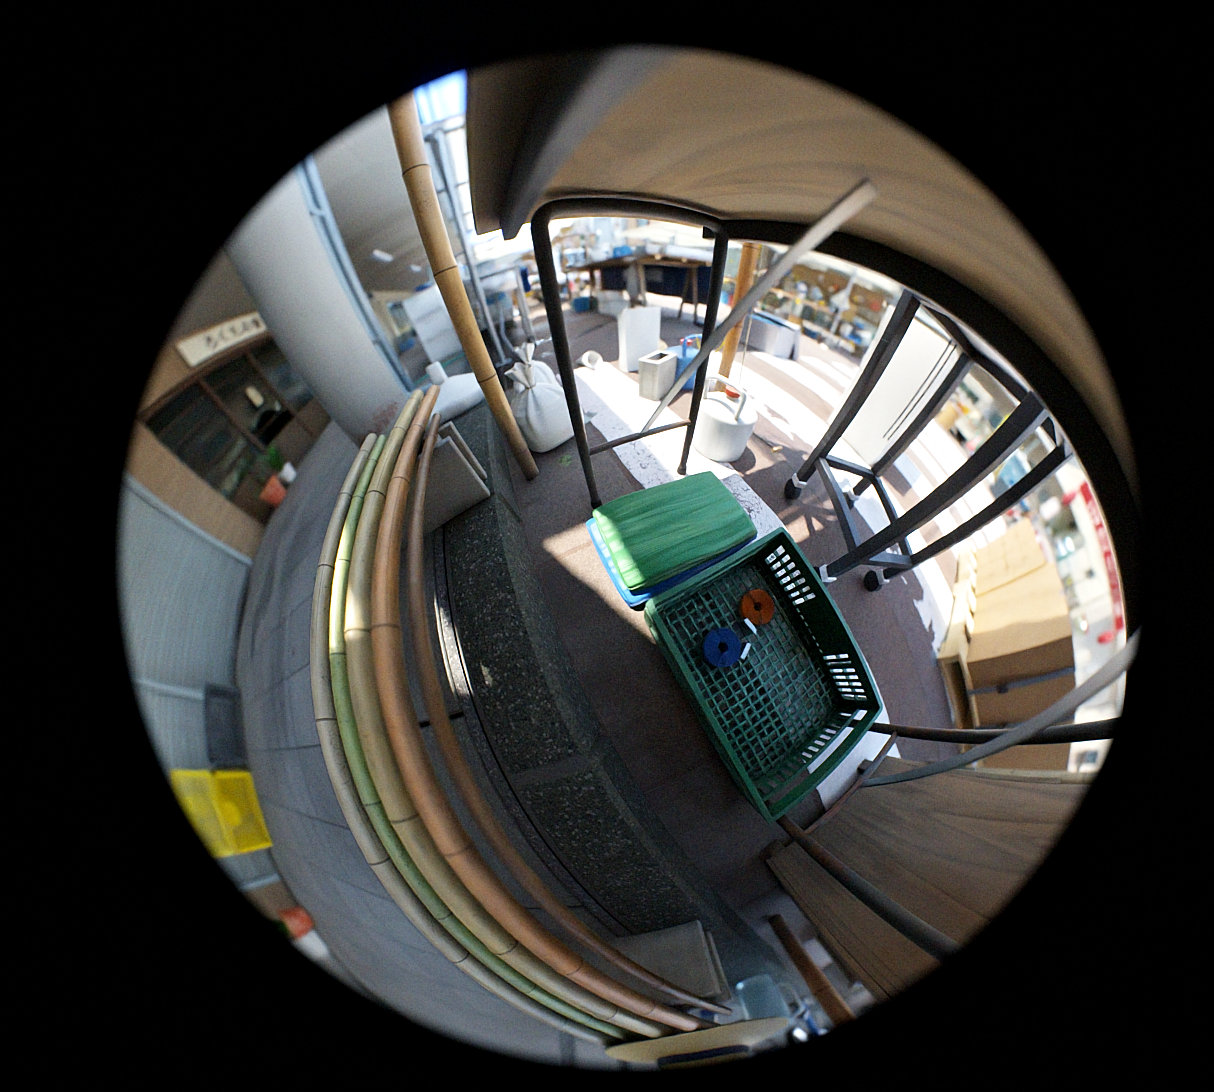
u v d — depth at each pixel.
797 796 0.224
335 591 0.178
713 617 0.510
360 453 0.325
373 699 0.134
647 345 0.977
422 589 0.202
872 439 0.699
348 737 0.101
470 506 0.493
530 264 3.450
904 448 0.343
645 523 0.542
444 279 0.150
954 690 0.275
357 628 0.156
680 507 0.558
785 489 0.674
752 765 0.360
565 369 0.293
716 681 0.449
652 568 0.496
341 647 0.155
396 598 0.193
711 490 0.585
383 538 0.204
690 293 1.620
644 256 1.035
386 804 0.069
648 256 1.011
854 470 0.487
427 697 0.145
